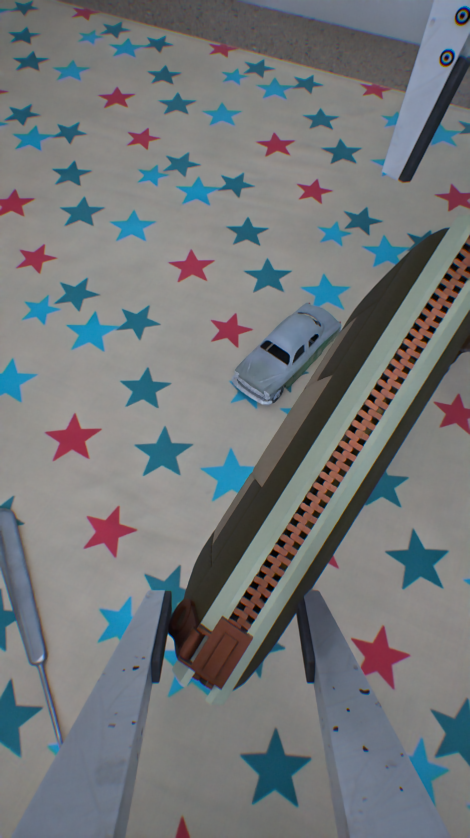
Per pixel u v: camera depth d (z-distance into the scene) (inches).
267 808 12.64
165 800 12.69
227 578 6.77
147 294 19.97
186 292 20.04
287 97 25.87
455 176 23.32
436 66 6.09
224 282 20.29
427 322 6.62
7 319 19.33
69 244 21.11
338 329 18.50
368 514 16.07
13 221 21.67
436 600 14.92
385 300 7.40
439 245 6.91
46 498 16.17
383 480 16.59
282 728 13.42
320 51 27.85
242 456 16.91
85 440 17.10
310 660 6.27
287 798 12.74
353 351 7.35
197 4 29.90
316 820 12.55
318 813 12.61
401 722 13.51
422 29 27.70
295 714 13.56
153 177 23.03
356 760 5.00
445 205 22.45
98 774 4.83
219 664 6.31
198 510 16.06
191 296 19.95
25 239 21.20
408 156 6.52
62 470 16.60
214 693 6.40
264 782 12.88
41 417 17.47
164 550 15.48
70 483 16.41
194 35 28.40
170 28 28.69
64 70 26.68
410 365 6.57
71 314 19.48
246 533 6.98
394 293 7.24
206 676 6.32
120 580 15.06
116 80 26.34
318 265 20.76
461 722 13.53
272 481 7.21
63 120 24.79
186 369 18.42
